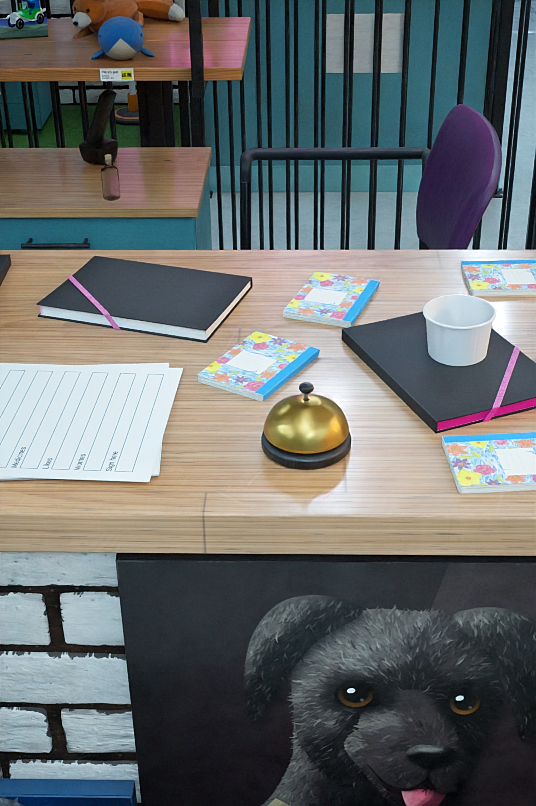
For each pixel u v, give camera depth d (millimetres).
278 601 1085
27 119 3052
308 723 1167
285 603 1086
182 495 1044
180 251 1506
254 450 1105
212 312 1322
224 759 1197
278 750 1188
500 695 1139
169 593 1083
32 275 1449
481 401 1150
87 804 1240
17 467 1078
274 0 3916
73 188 2710
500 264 1439
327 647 1113
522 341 1284
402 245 3838
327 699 1149
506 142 4706
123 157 2889
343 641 1108
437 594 1075
